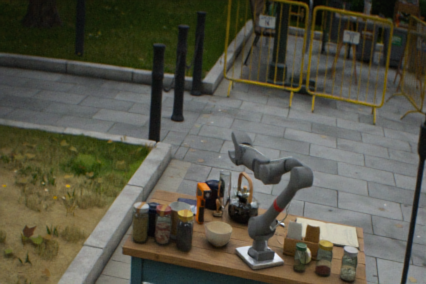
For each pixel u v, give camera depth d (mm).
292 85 9451
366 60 12159
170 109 8045
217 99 8664
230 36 11732
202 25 8423
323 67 11261
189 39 11160
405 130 8676
